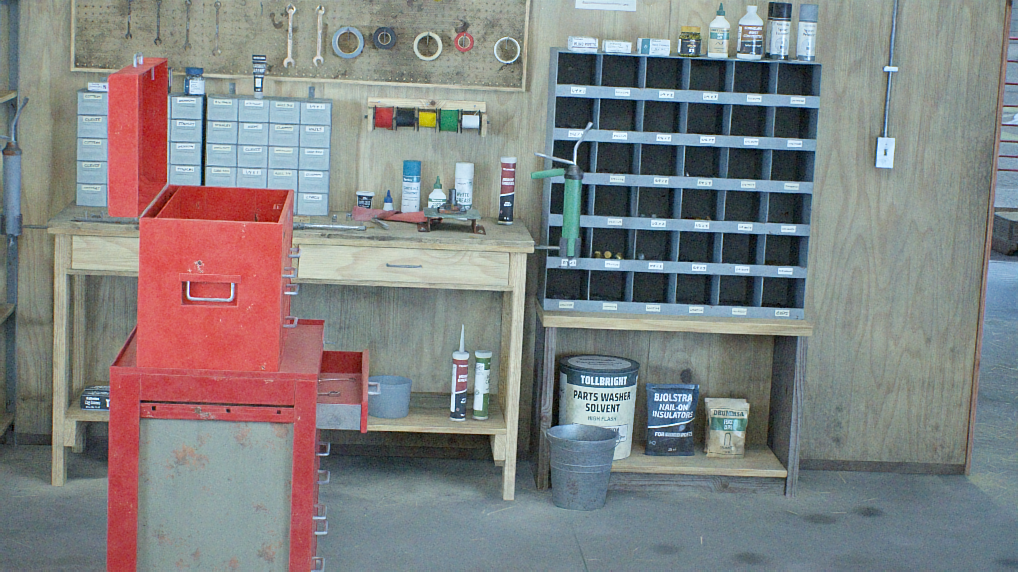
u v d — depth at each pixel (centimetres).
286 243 489.5
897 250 751.3
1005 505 726.8
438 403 729.6
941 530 690.3
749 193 743.4
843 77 739.0
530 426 751.9
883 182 746.6
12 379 736.2
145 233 461.2
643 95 704.9
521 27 728.1
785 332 711.3
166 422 469.3
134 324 736.8
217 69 720.8
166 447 470.3
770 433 753.4
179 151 726.8
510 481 699.2
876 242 750.2
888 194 747.5
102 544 626.7
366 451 750.6
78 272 677.0
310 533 474.7
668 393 729.8
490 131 733.7
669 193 740.2
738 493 724.3
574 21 729.0
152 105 521.5
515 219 735.9
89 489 687.0
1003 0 738.2
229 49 719.9
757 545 661.5
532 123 734.2
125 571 473.2
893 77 740.3
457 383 700.8
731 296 749.5
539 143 735.6
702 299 748.9
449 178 735.5
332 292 739.7
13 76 718.0
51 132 723.2
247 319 466.1
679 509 699.7
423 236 681.6
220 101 709.0
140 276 462.8
